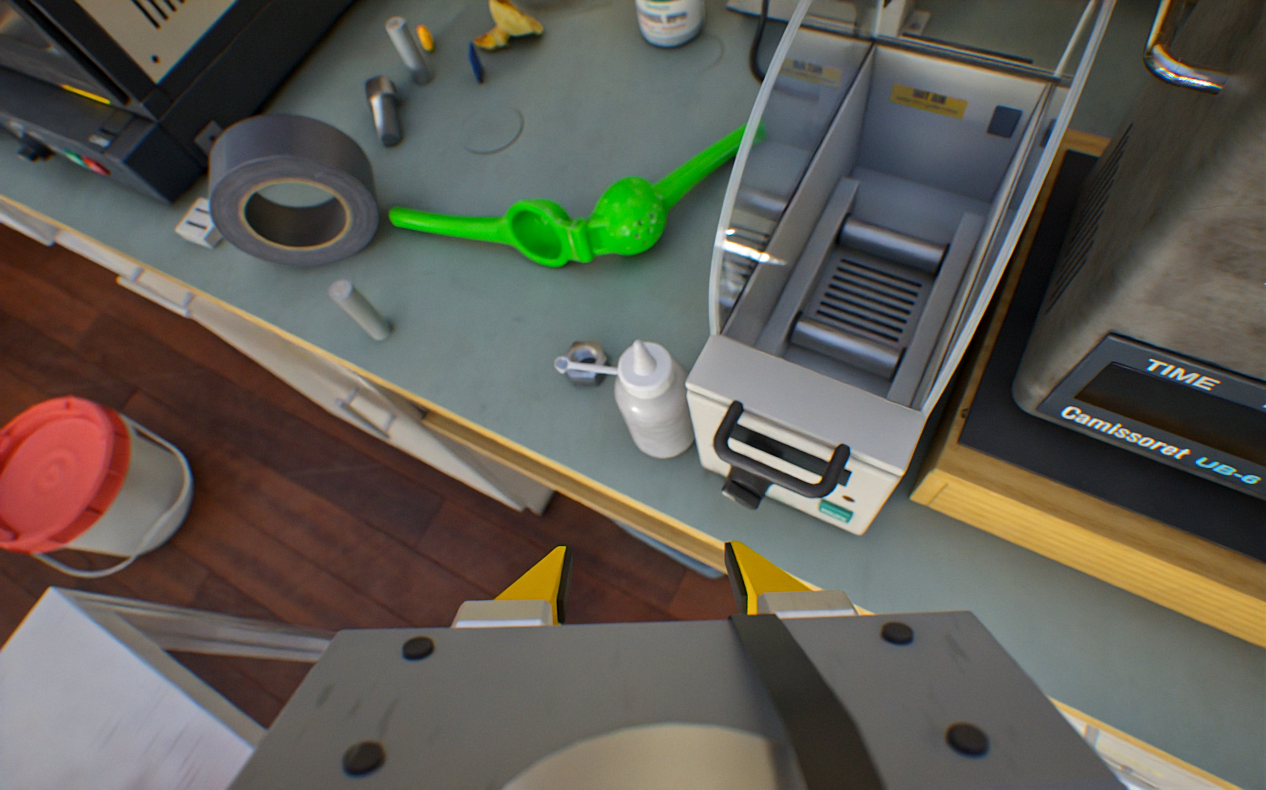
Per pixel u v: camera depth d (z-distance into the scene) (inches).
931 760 4.14
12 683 26.88
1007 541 16.92
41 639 27.45
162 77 23.89
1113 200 12.32
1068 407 13.39
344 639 5.61
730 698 4.78
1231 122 7.83
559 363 16.97
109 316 73.30
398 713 4.72
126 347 71.13
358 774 4.15
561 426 20.16
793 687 4.18
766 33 25.17
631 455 19.45
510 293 22.33
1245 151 7.71
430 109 26.42
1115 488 14.16
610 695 4.85
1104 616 15.90
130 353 70.71
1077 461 14.50
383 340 22.42
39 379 71.38
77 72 24.95
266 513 60.69
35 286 77.07
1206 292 9.55
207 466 63.67
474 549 56.25
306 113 27.54
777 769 3.51
